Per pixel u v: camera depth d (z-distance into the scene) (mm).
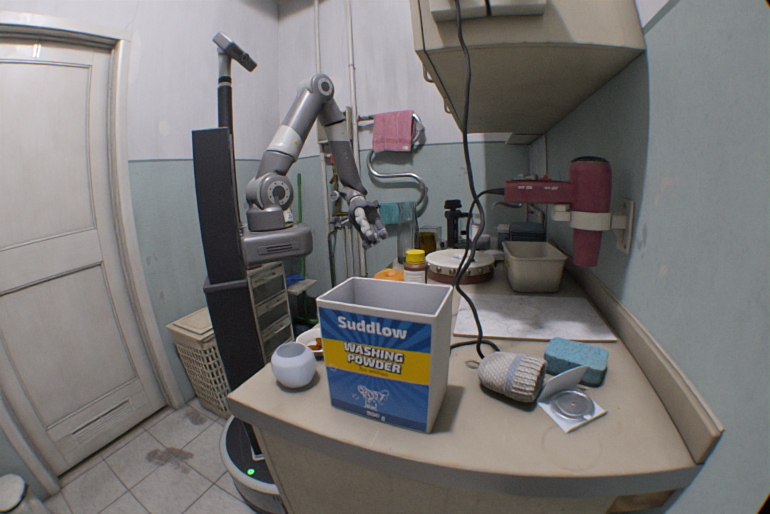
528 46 346
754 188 117
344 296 359
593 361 312
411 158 1875
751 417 88
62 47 708
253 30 1765
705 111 171
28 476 500
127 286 1209
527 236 815
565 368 330
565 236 855
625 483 166
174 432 1186
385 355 283
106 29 830
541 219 1159
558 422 261
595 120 526
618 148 429
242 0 1596
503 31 342
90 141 972
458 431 282
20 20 435
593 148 563
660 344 277
